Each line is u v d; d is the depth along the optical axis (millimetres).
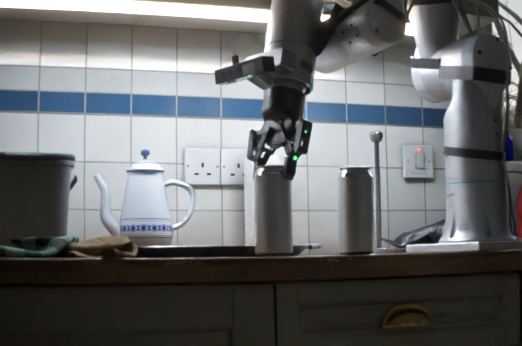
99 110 1929
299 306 1454
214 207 2008
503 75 1709
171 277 1335
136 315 1348
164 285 1371
